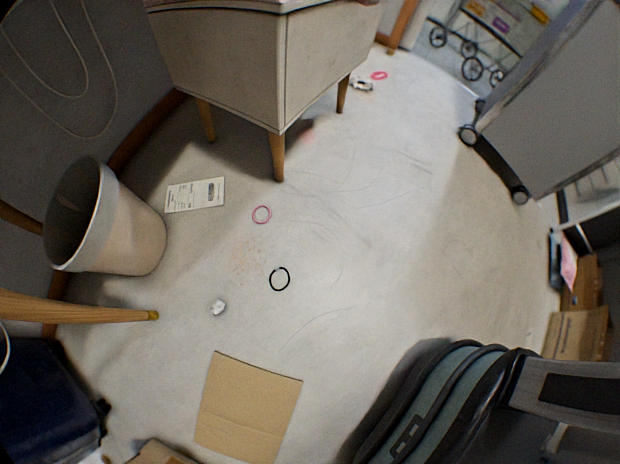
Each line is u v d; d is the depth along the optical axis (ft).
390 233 1.691
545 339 1.633
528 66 1.012
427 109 2.257
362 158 1.855
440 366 1.078
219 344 1.287
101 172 0.677
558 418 0.224
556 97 0.869
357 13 0.729
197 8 0.439
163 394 1.072
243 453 1.020
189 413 1.069
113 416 0.837
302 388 1.280
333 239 1.612
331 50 0.843
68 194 0.716
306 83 0.892
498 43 3.335
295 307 1.441
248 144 1.741
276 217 1.597
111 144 1.243
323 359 1.363
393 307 1.531
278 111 0.866
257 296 1.424
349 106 2.035
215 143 1.704
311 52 0.724
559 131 1.056
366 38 1.058
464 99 2.577
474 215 1.897
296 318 1.421
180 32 0.572
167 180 1.549
